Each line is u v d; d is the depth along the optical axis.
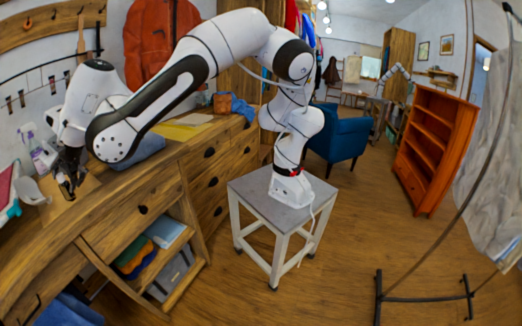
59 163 0.263
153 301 0.709
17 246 0.123
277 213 0.716
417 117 1.721
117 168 0.469
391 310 0.707
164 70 0.249
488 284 0.452
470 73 1.102
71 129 0.230
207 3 1.158
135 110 0.237
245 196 0.799
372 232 1.311
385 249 1.144
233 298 0.880
